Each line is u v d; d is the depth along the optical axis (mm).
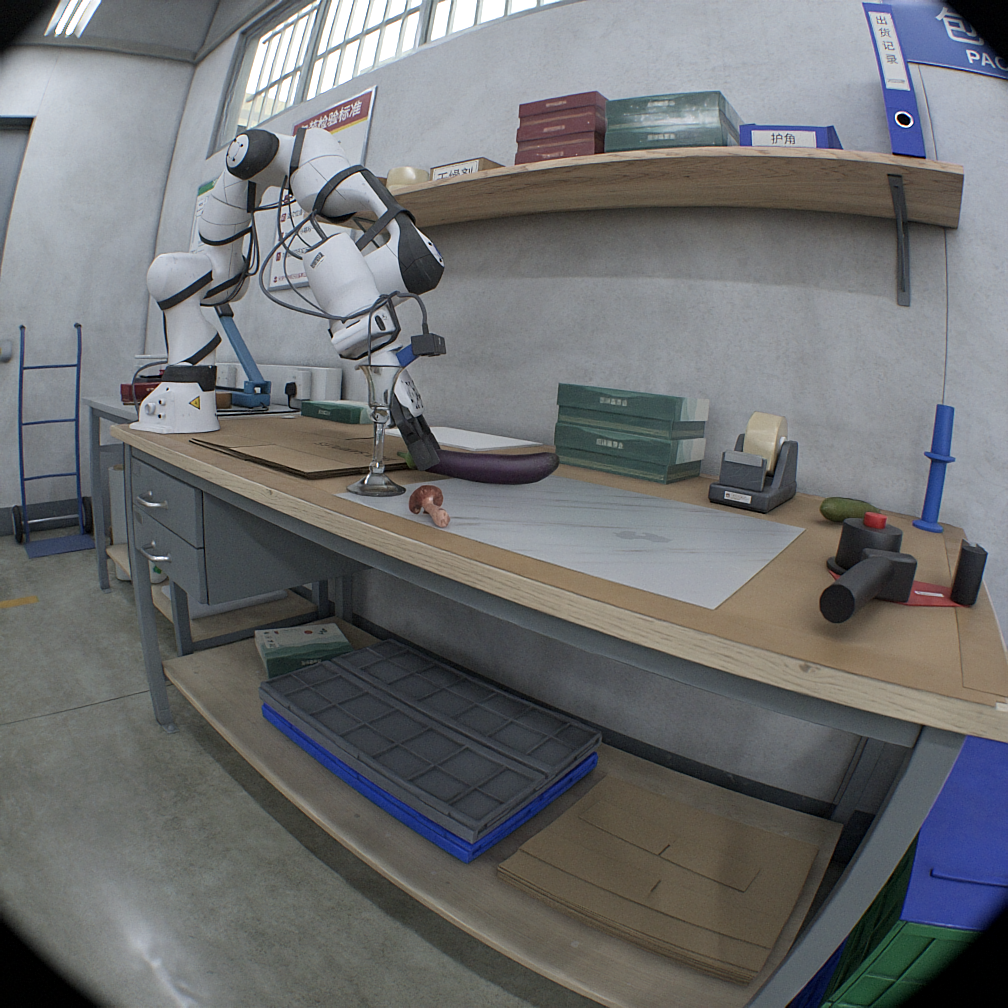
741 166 814
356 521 625
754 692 416
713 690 438
